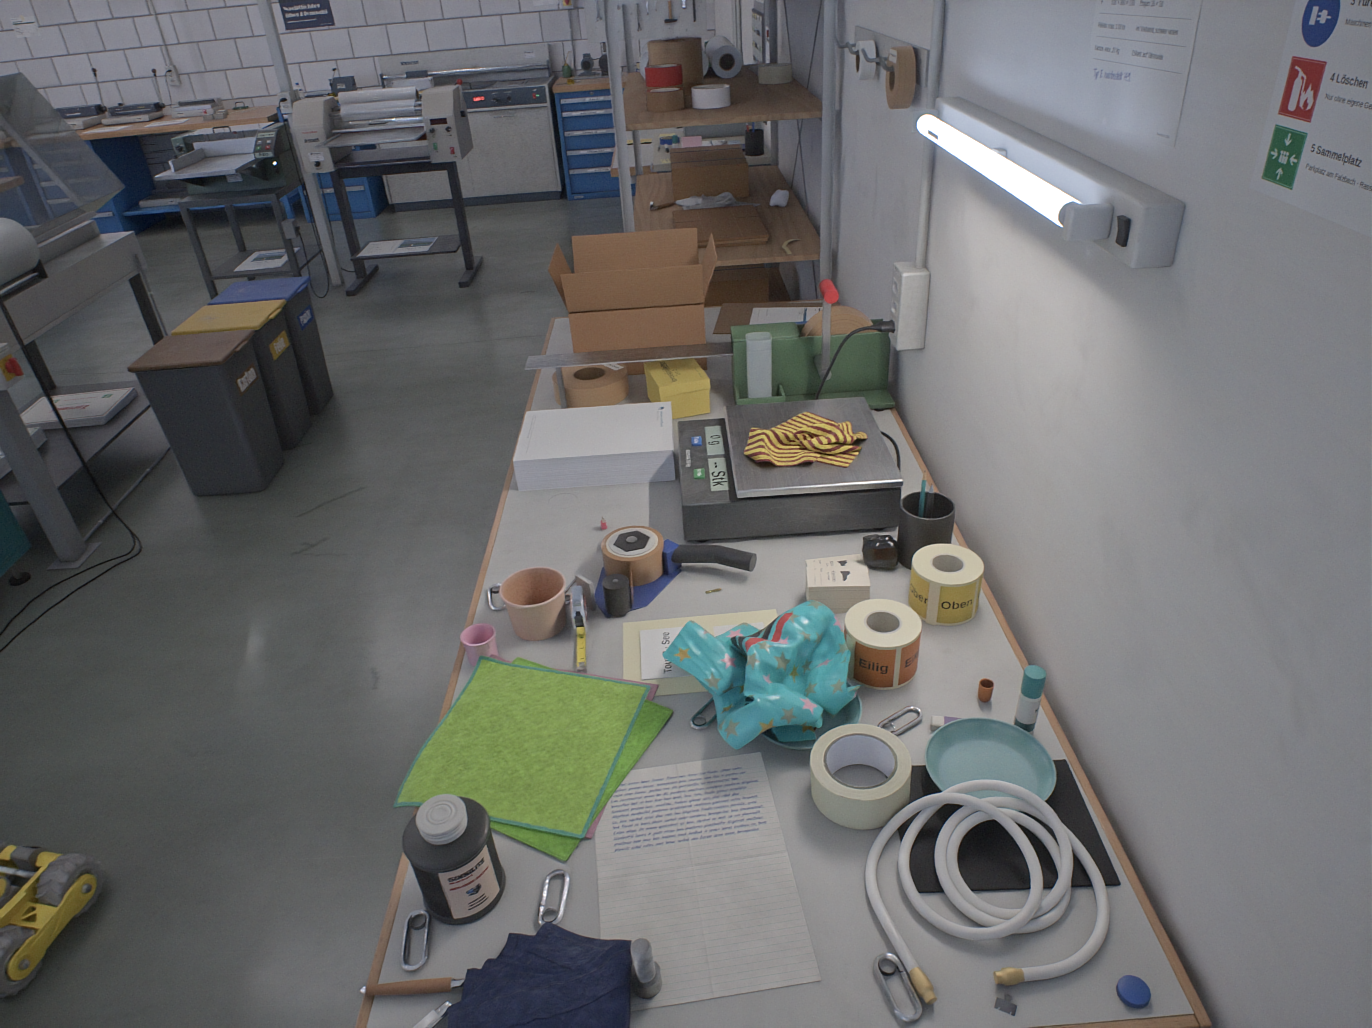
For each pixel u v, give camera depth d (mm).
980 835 971
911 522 1347
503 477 3463
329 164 5192
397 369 4473
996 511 1346
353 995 1734
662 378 1873
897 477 1428
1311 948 676
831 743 1036
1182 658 844
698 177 3108
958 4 1344
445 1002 838
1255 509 717
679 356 1863
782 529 1471
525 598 1354
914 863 947
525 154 7196
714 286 3247
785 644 1127
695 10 7190
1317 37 603
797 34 2955
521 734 1136
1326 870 655
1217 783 796
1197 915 841
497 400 4076
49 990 1770
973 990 830
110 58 7260
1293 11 624
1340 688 630
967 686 1170
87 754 2332
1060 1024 798
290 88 5133
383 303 5386
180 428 3311
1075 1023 797
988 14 1224
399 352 4672
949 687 1170
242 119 6807
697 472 1517
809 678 1141
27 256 3048
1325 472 632
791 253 2538
